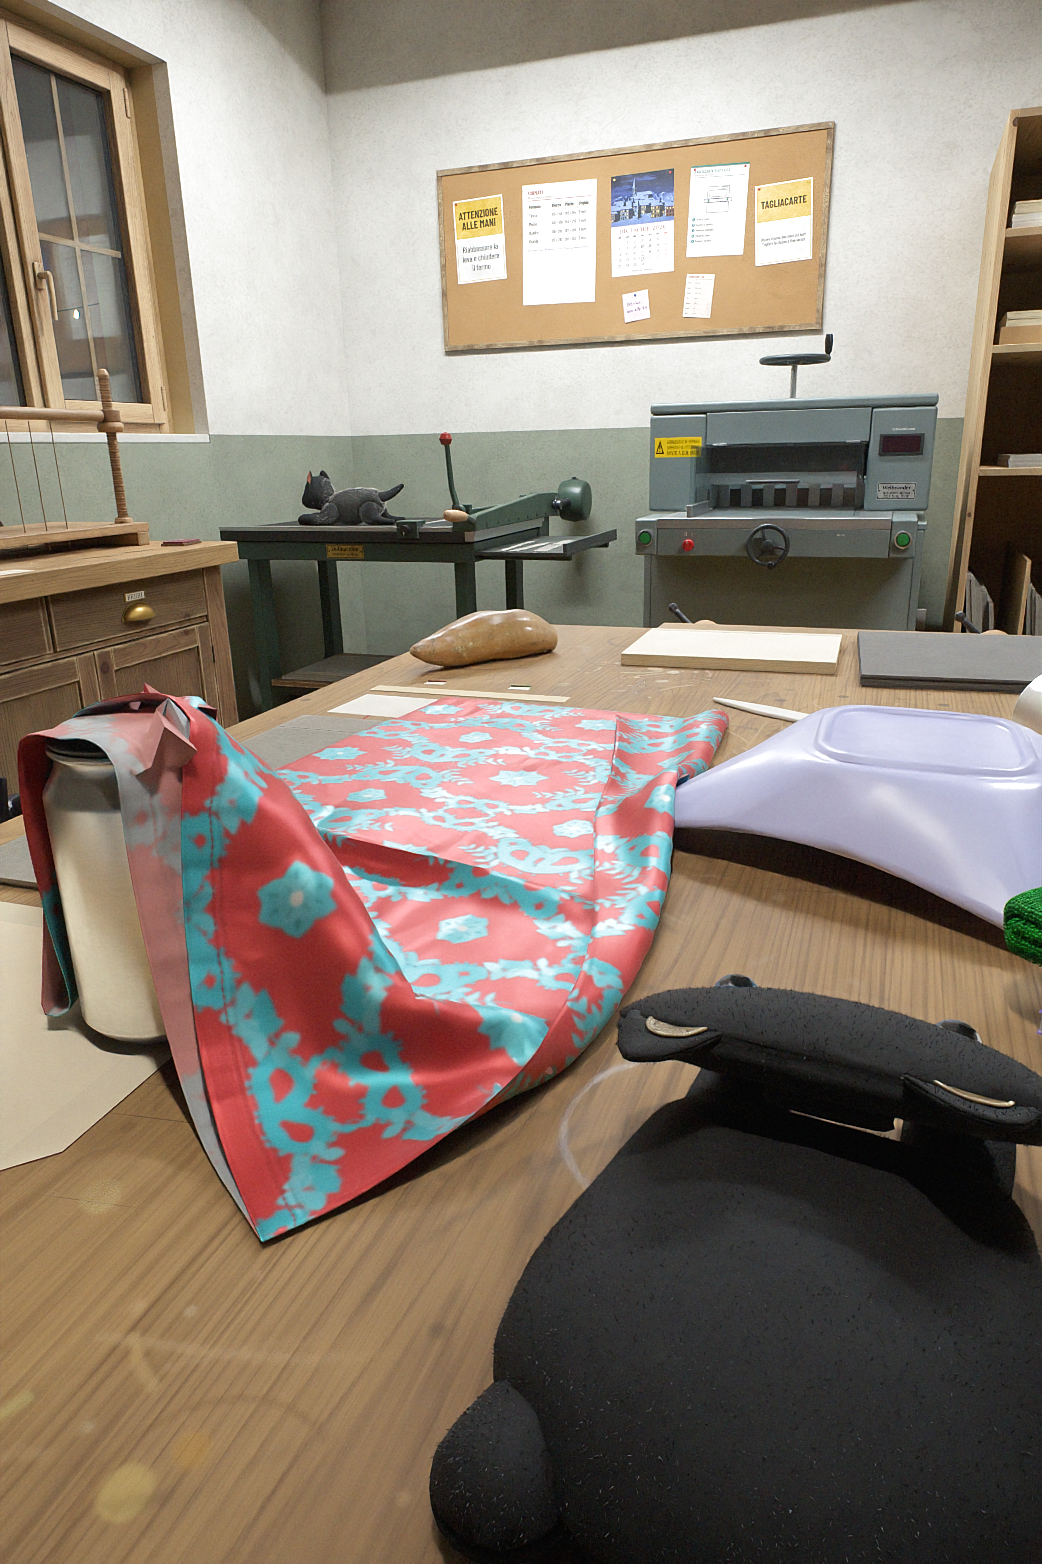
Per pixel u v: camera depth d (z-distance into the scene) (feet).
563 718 2.770
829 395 12.140
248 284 11.917
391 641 15.190
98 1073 1.225
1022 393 11.416
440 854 1.850
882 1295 0.729
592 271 12.595
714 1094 1.069
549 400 13.300
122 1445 0.764
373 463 14.421
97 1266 0.935
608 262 12.502
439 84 12.587
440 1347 0.842
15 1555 0.689
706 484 10.536
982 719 2.000
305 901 1.211
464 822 2.007
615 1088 1.177
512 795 2.158
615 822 1.863
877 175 11.302
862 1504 0.613
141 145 10.716
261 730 2.754
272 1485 0.732
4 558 7.168
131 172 10.554
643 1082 1.187
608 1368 0.700
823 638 3.661
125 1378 0.820
